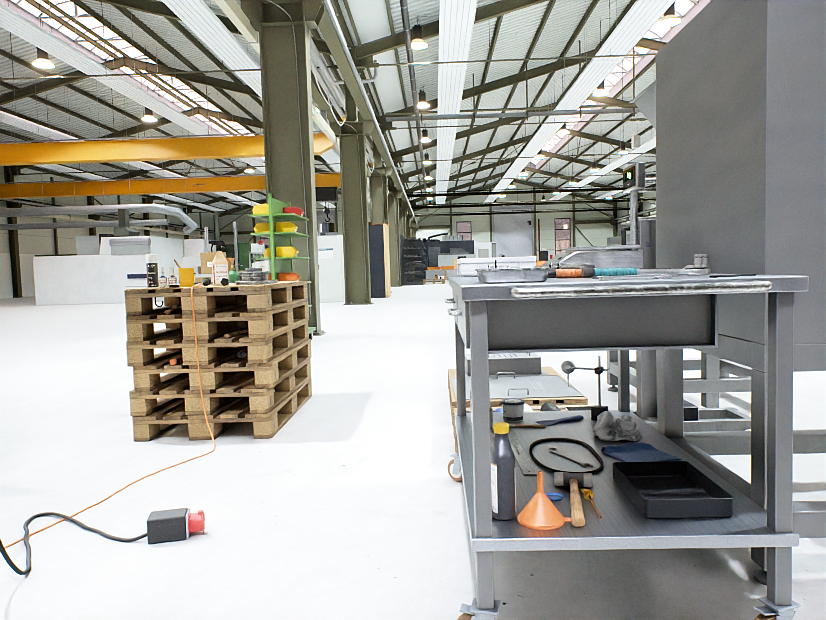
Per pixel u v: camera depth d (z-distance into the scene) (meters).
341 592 1.841
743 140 1.851
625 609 1.708
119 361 6.965
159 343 3.534
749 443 2.561
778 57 1.709
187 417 3.611
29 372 6.349
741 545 1.465
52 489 2.816
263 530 2.298
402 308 14.594
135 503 2.611
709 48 2.058
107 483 2.874
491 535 1.489
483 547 1.481
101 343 8.897
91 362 6.952
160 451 3.367
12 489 2.833
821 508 1.805
